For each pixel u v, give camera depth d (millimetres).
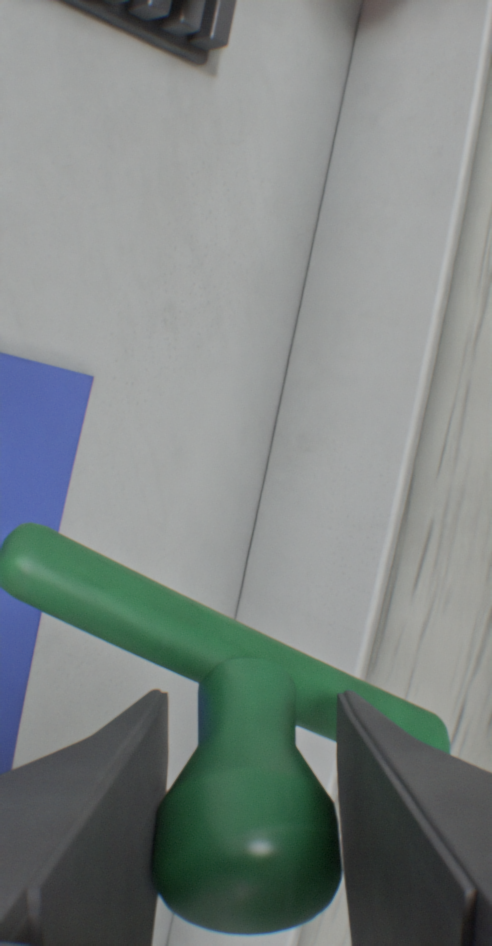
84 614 123
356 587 378
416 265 372
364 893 98
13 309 299
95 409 336
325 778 379
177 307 358
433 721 149
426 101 375
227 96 354
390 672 376
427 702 362
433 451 372
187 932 427
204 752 114
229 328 384
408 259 375
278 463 415
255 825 100
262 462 419
